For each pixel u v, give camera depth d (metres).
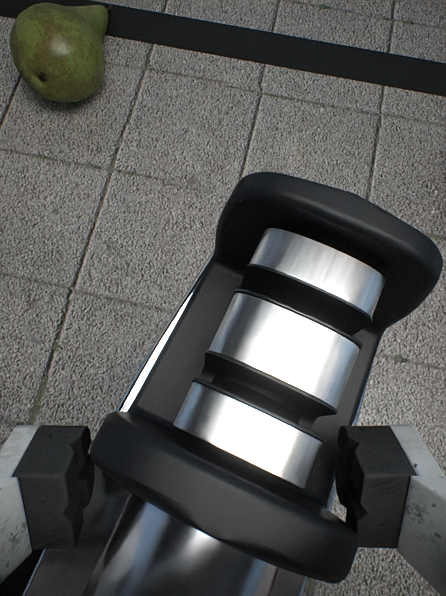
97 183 0.328
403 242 0.089
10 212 0.321
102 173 0.330
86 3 0.374
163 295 0.304
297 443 0.084
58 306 0.302
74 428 0.097
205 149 0.336
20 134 0.339
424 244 0.090
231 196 0.101
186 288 0.305
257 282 0.102
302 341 0.088
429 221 0.319
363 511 0.089
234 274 0.134
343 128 0.341
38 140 0.337
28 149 0.335
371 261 0.098
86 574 0.125
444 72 0.355
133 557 0.079
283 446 0.084
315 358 0.088
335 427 0.123
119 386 0.287
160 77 0.353
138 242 0.315
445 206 0.323
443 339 0.296
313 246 0.094
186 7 0.373
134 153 0.334
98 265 0.310
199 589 0.075
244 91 0.350
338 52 0.360
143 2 0.374
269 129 0.340
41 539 0.090
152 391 0.125
